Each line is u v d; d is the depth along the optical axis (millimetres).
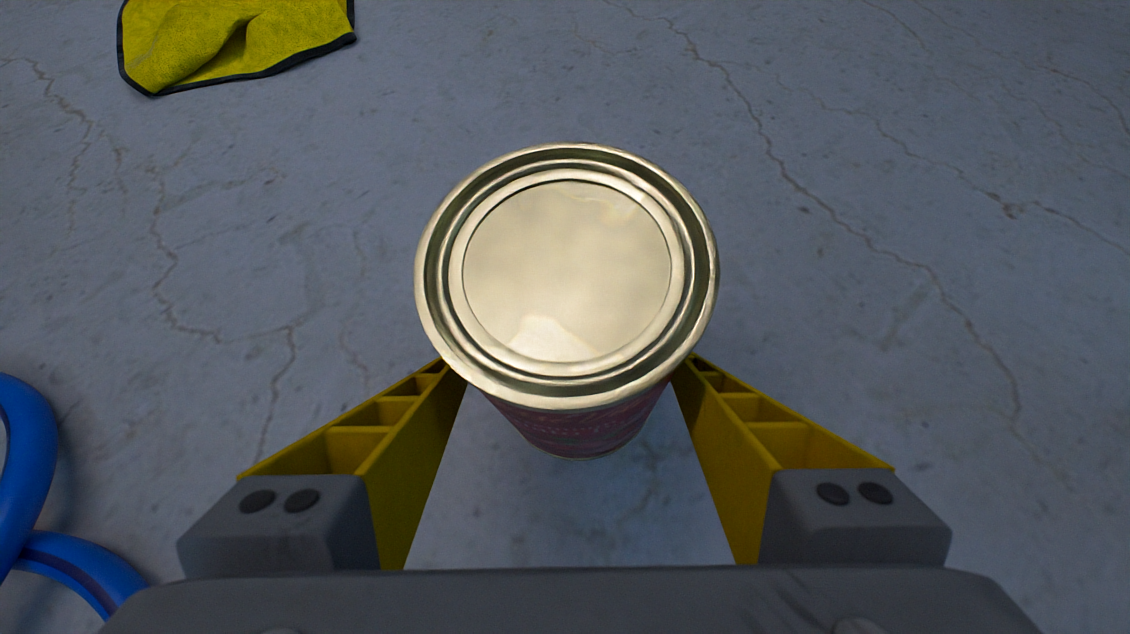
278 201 258
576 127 275
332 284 234
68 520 189
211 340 222
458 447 197
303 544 60
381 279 234
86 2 345
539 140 272
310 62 308
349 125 282
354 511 68
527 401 92
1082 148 257
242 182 265
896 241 234
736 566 54
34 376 217
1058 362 205
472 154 268
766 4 320
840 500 65
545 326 102
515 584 51
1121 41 293
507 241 112
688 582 51
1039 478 185
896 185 250
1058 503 181
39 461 183
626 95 285
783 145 264
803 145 264
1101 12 305
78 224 255
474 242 112
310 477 71
